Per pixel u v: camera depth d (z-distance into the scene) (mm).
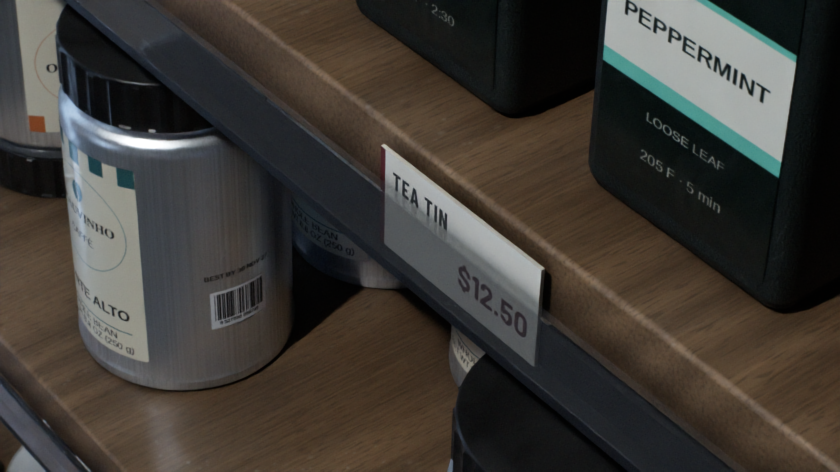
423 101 573
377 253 580
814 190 482
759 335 500
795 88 465
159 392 863
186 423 849
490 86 561
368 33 599
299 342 888
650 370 509
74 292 911
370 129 572
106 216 815
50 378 868
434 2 567
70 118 804
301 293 913
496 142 559
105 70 778
